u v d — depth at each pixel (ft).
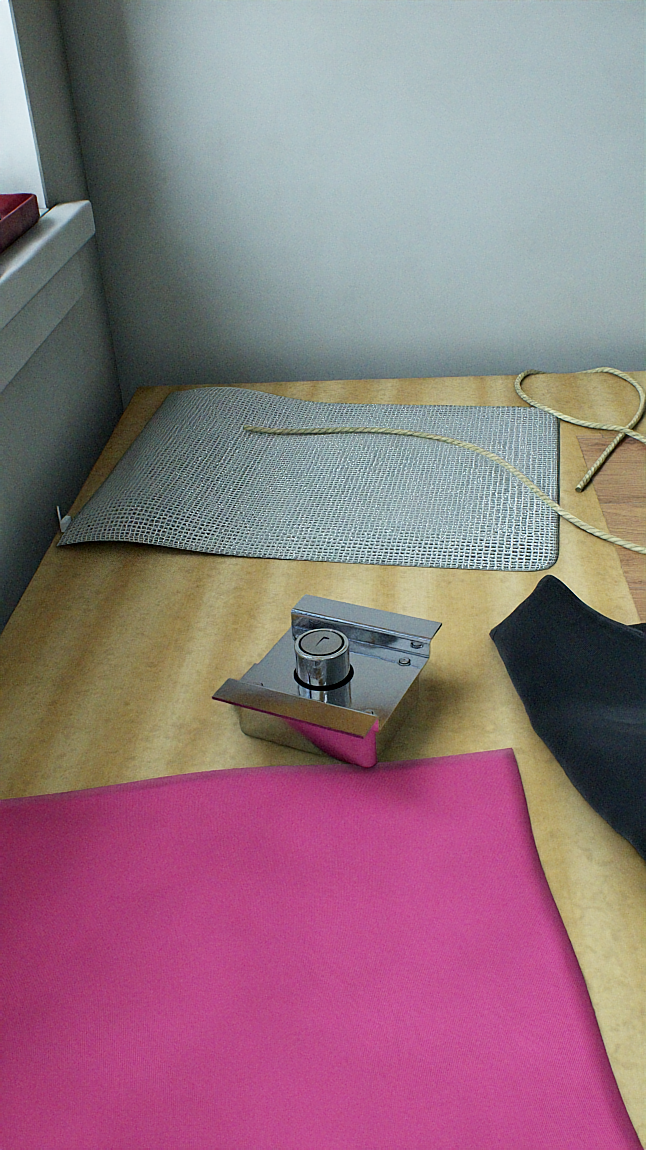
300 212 3.370
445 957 1.564
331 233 3.399
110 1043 1.473
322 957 1.576
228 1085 1.410
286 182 3.326
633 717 1.862
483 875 1.692
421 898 1.660
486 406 3.296
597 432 3.096
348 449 3.077
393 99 3.184
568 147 3.226
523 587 2.410
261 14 3.087
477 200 3.321
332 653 1.950
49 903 1.692
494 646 2.223
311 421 3.272
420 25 3.078
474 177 3.286
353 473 2.939
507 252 3.398
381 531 2.662
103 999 1.534
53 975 1.574
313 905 1.660
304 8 3.072
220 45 3.135
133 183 3.354
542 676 2.013
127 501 2.726
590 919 1.611
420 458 3.008
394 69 3.142
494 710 2.044
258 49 3.135
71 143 3.208
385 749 1.945
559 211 3.324
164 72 3.182
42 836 1.818
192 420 3.133
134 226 3.423
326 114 3.217
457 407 3.300
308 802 1.854
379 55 3.125
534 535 2.598
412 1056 1.431
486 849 1.739
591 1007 1.479
